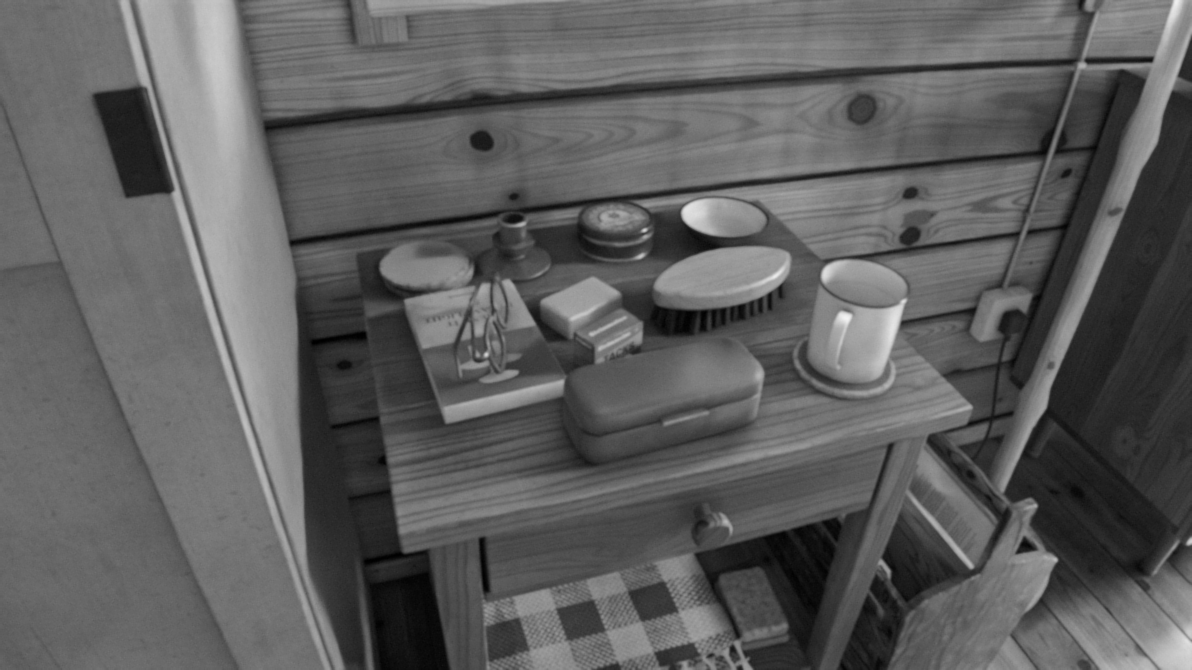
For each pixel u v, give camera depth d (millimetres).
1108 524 1361
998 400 1494
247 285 531
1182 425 1096
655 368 644
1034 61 1067
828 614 899
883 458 728
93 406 423
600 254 877
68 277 371
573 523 649
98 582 495
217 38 554
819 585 1087
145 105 336
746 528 725
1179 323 1077
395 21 782
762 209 927
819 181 1074
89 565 485
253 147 681
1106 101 1139
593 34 864
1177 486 1118
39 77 318
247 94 691
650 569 1051
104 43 319
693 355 658
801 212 1091
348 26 784
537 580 678
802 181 1069
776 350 754
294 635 567
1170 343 1096
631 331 705
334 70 805
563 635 972
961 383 1426
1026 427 1120
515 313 765
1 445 419
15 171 336
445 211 934
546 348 721
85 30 314
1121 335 1178
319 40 783
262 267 622
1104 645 1165
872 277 717
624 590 1027
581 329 698
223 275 448
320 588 638
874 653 1008
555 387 686
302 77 799
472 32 824
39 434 423
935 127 1074
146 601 517
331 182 872
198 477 462
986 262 1260
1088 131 1163
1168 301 1089
